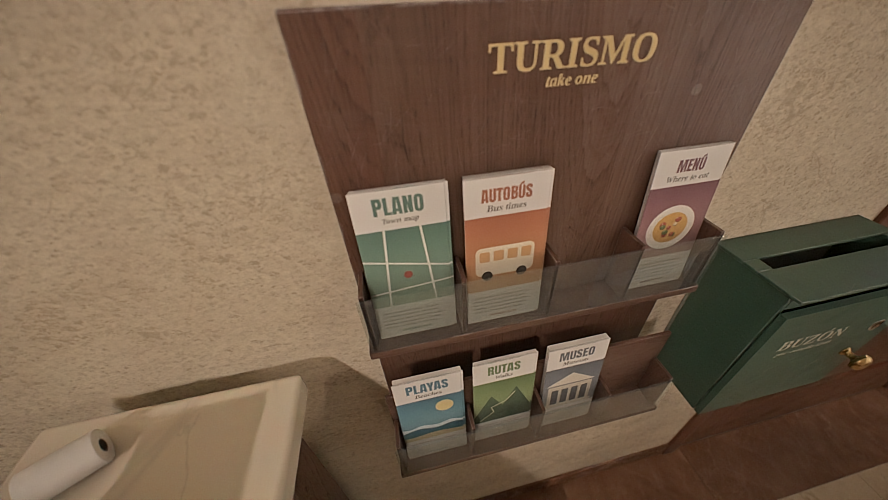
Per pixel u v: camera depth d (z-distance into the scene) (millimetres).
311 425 593
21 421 430
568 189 381
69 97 244
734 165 436
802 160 459
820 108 409
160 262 339
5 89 233
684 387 638
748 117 376
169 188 297
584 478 1198
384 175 320
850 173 499
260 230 342
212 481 324
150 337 394
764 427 1312
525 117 317
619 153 366
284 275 383
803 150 447
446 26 257
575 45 286
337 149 296
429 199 337
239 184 309
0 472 482
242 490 317
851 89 402
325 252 376
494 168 343
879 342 1054
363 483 807
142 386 440
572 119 329
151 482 325
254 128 283
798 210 527
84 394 426
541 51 284
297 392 397
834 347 557
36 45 223
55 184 276
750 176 455
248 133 285
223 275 365
